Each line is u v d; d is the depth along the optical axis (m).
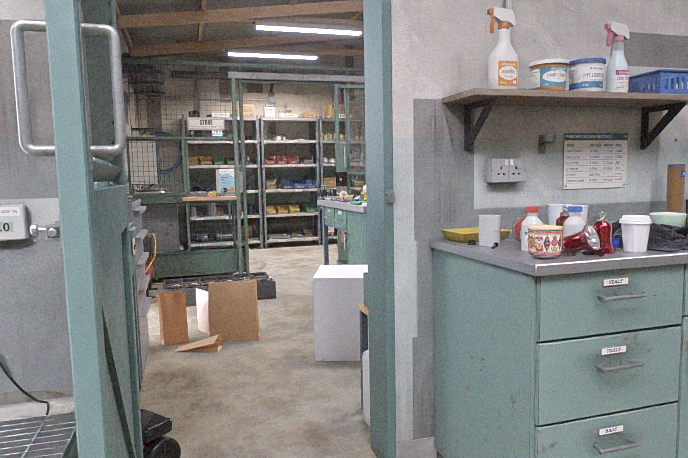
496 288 1.540
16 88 0.769
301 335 3.674
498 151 1.973
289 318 4.120
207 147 8.204
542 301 1.372
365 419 2.356
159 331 3.842
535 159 2.022
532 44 1.973
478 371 1.660
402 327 1.925
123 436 1.280
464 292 1.719
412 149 1.873
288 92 8.485
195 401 2.624
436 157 1.903
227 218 7.946
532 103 1.923
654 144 2.178
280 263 6.737
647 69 2.133
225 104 8.223
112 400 1.094
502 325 1.519
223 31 7.136
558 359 1.404
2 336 1.556
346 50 7.803
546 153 2.033
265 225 8.119
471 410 1.713
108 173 1.263
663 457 1.543
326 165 8.310
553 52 2.002
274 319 4.100
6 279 1.545
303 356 3.245
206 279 5.019
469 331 1.701
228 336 3.571
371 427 2.112
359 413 2.454
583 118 2.067
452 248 1.751
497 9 1.733
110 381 1.078
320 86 8.624
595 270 1.391
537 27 1.972
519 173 1.963
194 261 5.700
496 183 1.983
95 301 0.794
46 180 1.552
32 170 1.539
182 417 2.451
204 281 4.934
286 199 8.633
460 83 1.903
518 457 1.476
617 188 2.144
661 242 1.574
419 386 1.967
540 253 1.414
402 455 1.967
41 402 1.549
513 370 1.478
